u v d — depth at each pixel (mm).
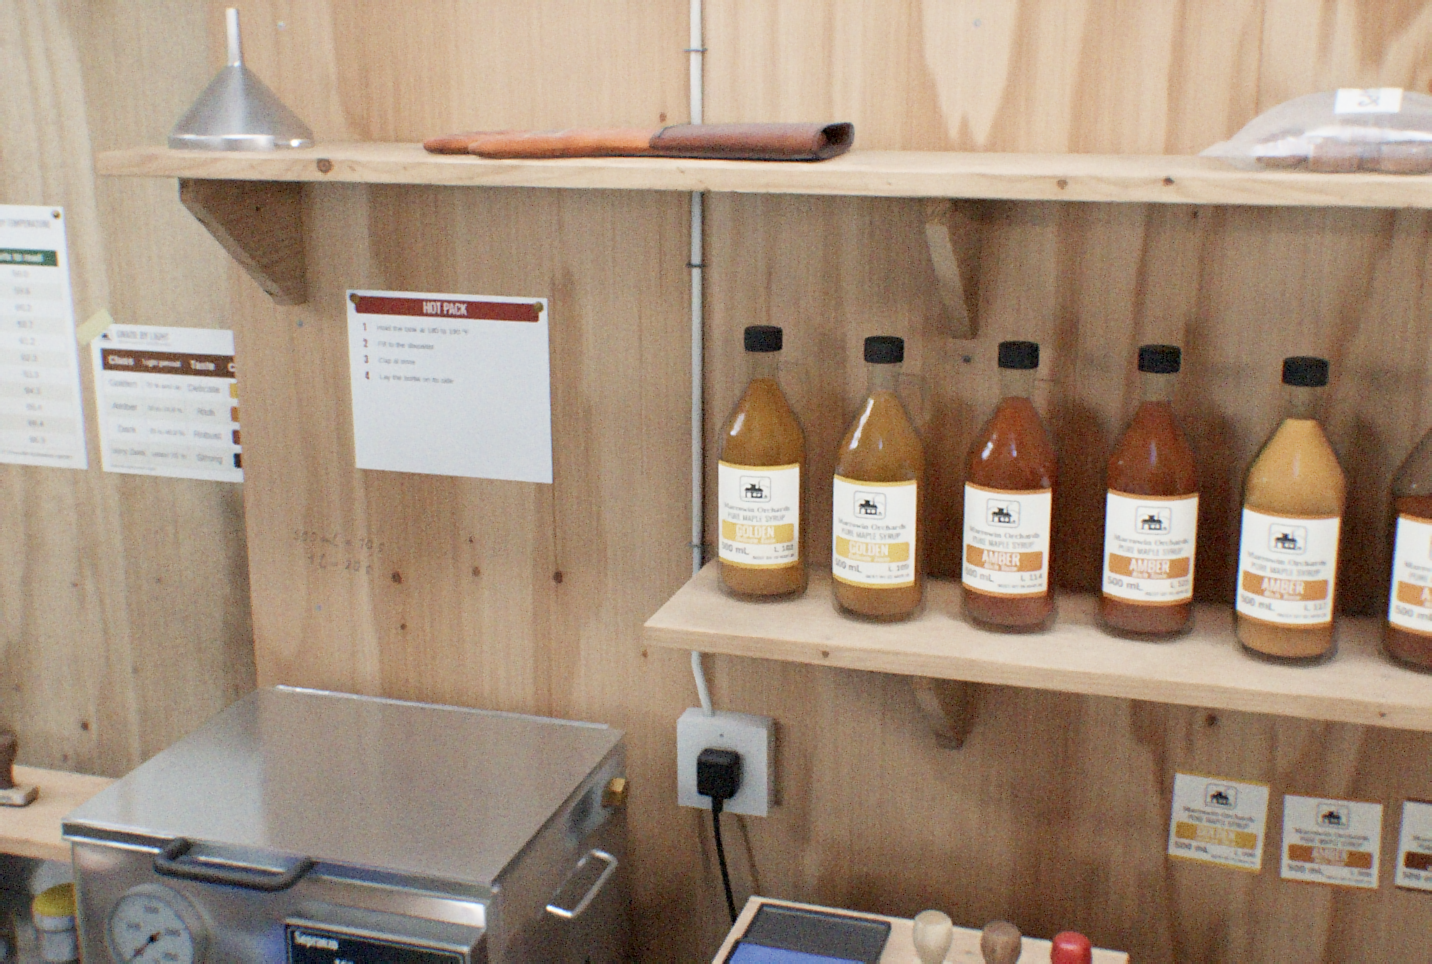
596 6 1445
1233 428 1369
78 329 1796
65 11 1714
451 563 1614
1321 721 1404
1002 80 1360
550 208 1500
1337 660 1273
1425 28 1261
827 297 1444
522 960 1335
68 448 1836
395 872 1293
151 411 1794
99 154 1402
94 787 1779
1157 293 1362
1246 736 1425
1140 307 1369
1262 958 1466
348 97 1533
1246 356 1353
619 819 1531
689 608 1390
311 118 1549
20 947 1771
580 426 1541
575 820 1424
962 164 1255
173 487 1810
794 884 1585
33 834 1677
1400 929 1425
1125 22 1322
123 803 1402
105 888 1387
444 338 1559
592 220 1491
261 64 1551
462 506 1596
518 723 1556
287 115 1443
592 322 1513
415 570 1627
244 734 1536
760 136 1278
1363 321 1322
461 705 1647
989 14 1351
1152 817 1466
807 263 1442
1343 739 1402
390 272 1561
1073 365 1396
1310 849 1431
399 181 1328
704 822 1598
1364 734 1396
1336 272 1319
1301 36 1287
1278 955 1461
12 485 1872
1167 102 1327
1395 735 1388
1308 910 1444
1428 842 1400
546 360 1534
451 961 1259
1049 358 1400
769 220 1443
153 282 1758
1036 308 1394
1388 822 1407
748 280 1461
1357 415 1339
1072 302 1384
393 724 1555
